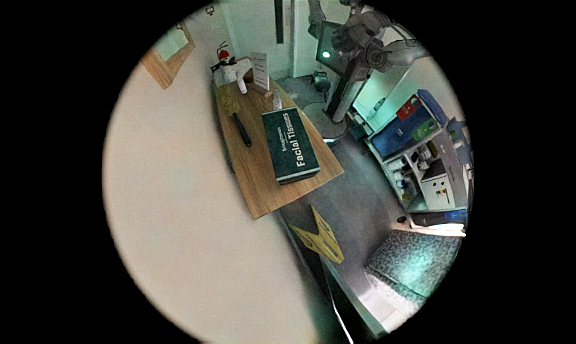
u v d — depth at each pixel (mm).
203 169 196
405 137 620
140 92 52
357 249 922
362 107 1306
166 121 116
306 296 348
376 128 1265
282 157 264
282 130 286
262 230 366
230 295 93
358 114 1401
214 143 303
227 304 78
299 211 1051
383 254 756
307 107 1093
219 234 156
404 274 402
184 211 109
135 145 56
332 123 1030
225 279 107
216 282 91
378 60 252
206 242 120
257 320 89
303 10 548
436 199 442
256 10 467
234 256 158
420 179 593
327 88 1394
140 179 59
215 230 152
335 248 449
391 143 781
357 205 1051
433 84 300
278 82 1620
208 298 65
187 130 178
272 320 109
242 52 979
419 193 825
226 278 110
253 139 364
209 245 122
